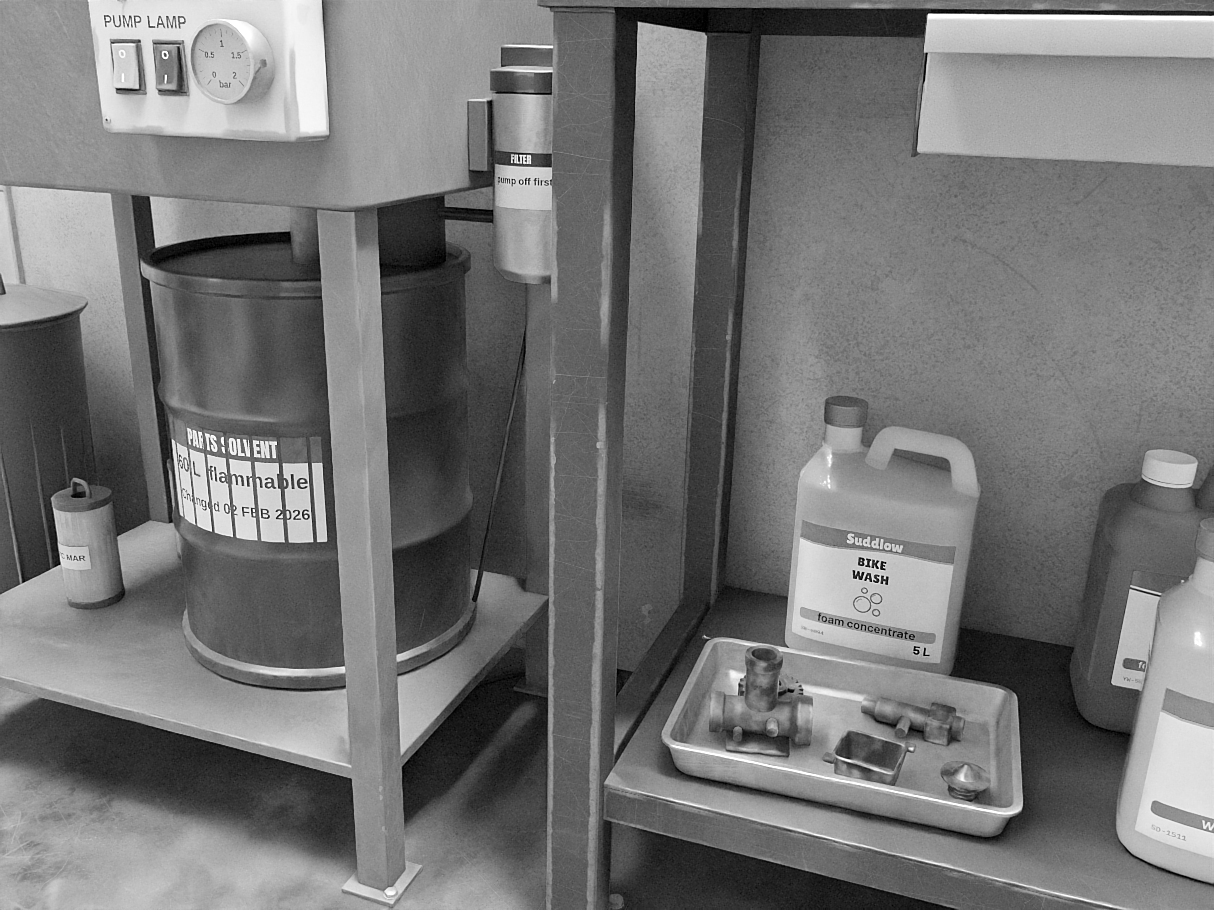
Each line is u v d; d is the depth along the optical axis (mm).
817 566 1195
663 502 1435
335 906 1090
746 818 971
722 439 1309
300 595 1162
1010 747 1018
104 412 1719
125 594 1400
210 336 1082
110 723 1381
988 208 1193
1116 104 692
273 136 816
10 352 1435
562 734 989
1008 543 1296
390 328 1108
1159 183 1130
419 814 1228
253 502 1130
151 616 1347
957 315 1238
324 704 1171
